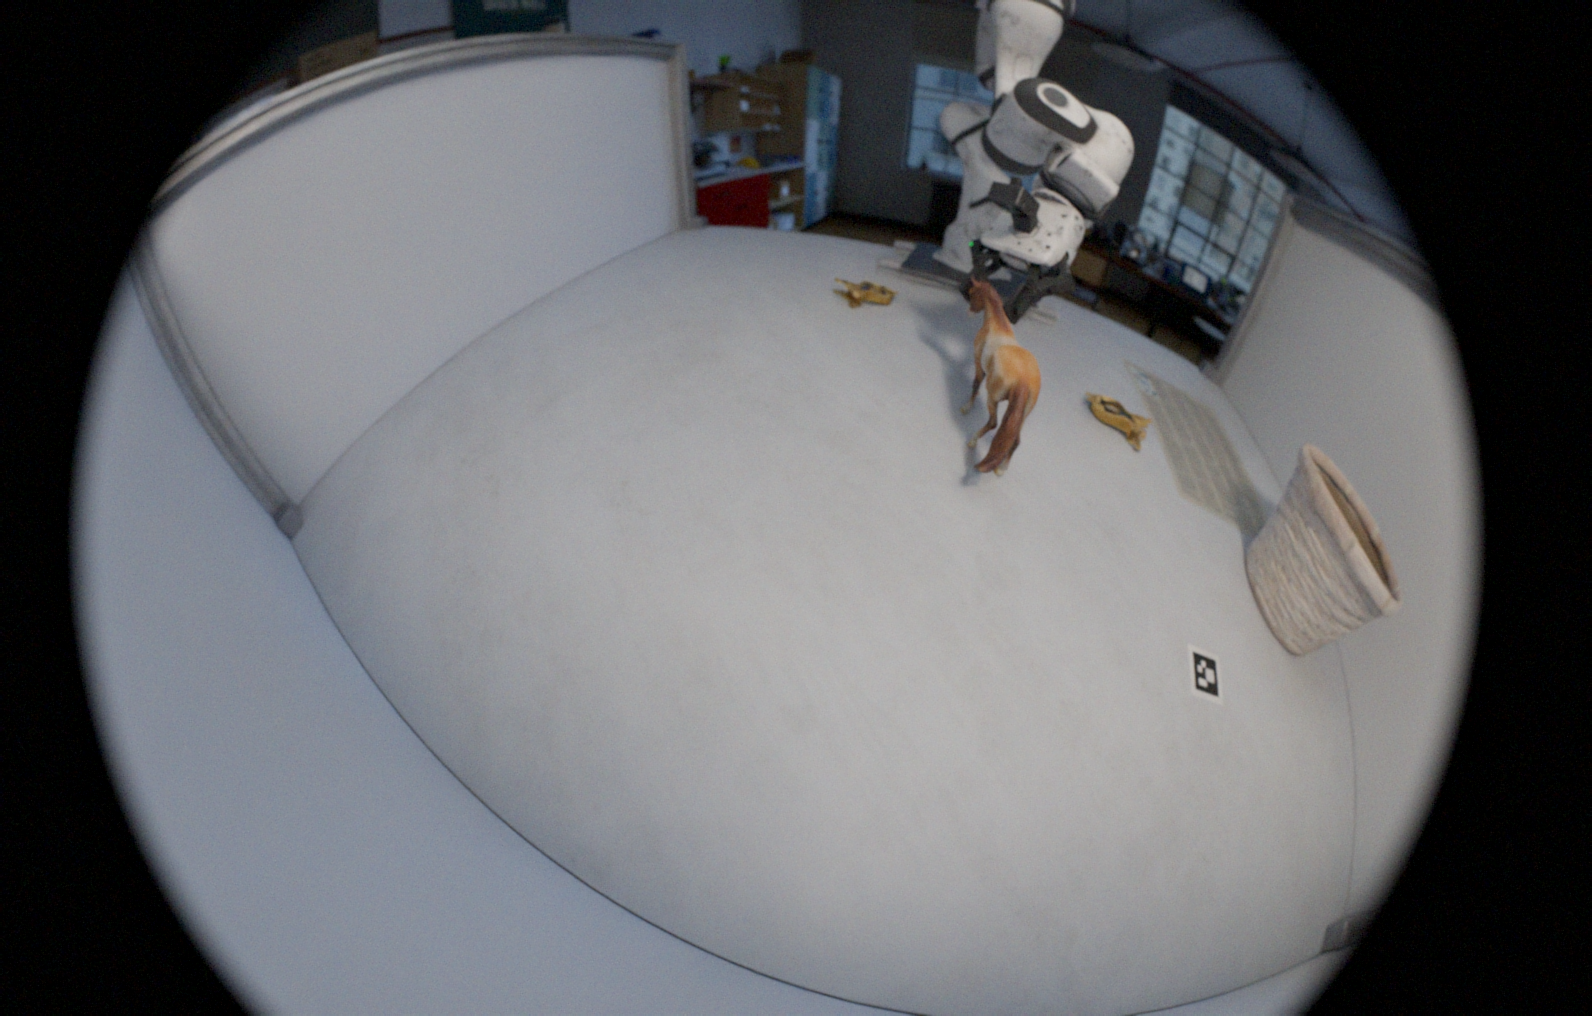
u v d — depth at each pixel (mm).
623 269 828
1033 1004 130
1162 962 117
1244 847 150
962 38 2060
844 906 194
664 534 362
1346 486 208
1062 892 180
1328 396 293
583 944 119
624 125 679
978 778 239
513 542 355
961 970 158
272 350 272
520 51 327
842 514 377
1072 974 137
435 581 326
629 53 532
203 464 144
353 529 364
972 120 508
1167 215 2533
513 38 291
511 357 584
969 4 267
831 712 272
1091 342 677
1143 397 560
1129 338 742
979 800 230
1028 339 638
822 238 974
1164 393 585
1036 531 368
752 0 1709
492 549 350
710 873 207
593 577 334
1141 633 296
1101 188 258
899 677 287
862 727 265
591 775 240
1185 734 233
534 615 311
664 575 337
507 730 252
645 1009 89
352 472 430
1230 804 181
